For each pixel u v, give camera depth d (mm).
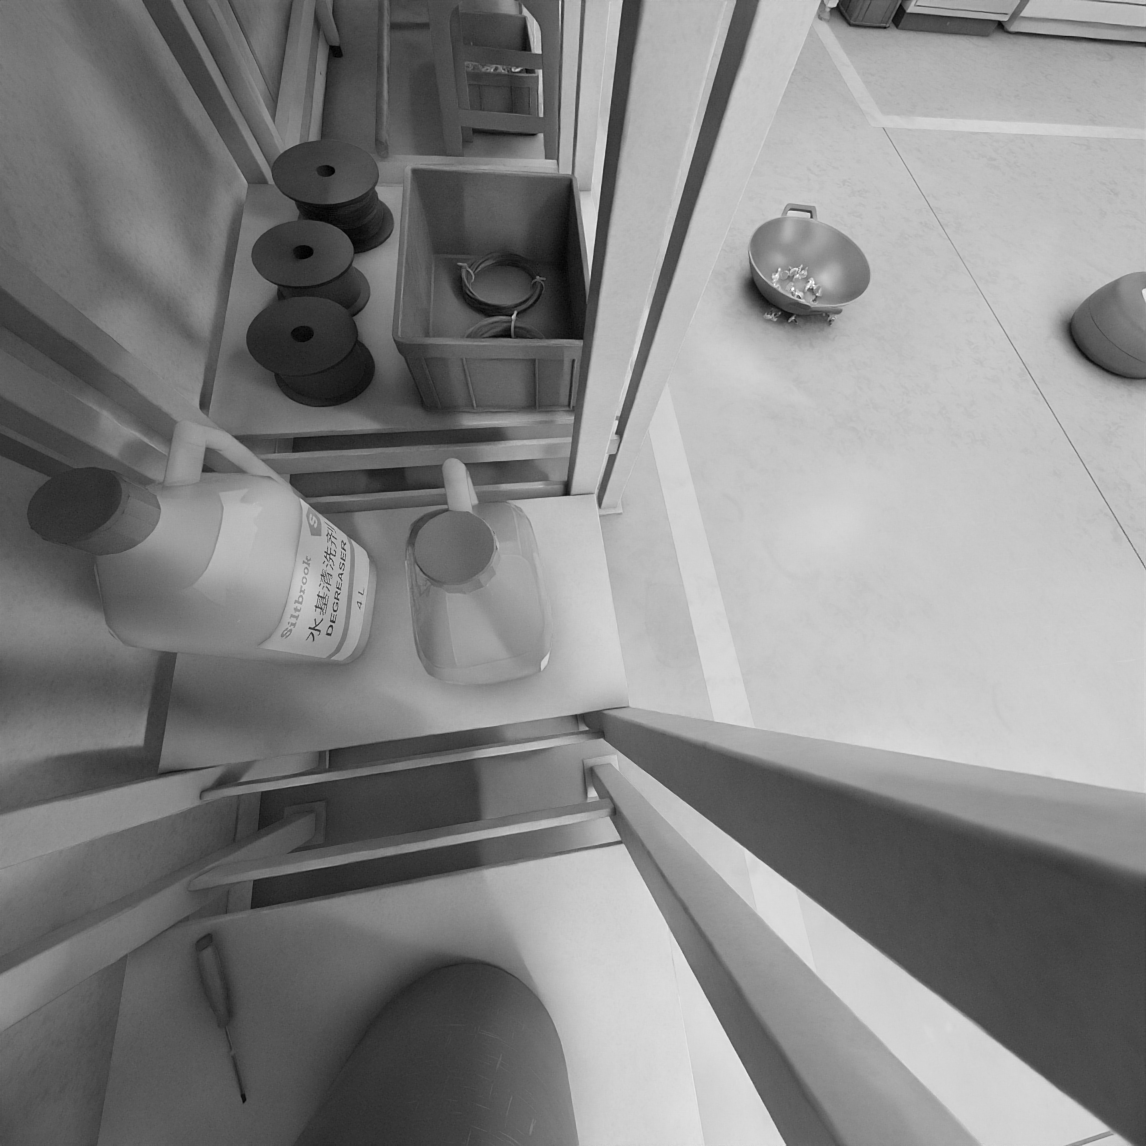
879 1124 112
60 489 216
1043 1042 58
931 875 73
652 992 387
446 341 454
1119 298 1027
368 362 582
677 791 217
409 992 353
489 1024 306
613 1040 373
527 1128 242
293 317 526
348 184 600
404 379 583
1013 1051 63
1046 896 56
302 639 340
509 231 625
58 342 345
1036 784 78
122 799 339
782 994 159
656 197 222
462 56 1003
